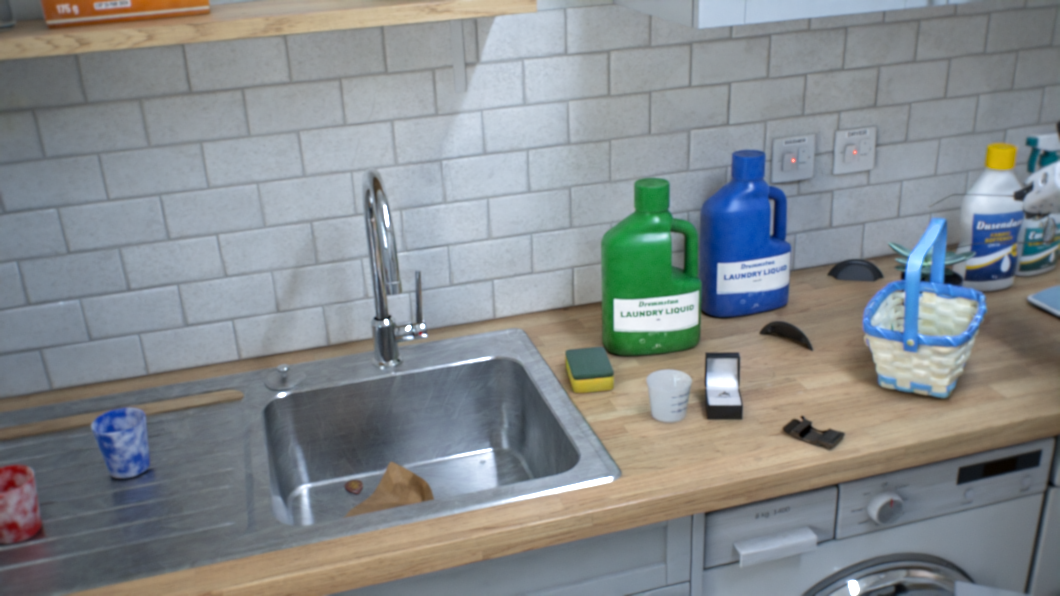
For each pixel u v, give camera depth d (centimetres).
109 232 158.4
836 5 142.4
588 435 144.1
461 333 178.4
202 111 155.4
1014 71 193.9
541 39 165.8
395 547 123.1
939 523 154.8
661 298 162.7
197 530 128.8
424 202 170.9
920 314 160.4
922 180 197.5
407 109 164.1
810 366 160.7
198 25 132.4
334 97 160.1
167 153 156.3
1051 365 157.2
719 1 137.3
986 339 166.4
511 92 167.9
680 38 172.4
